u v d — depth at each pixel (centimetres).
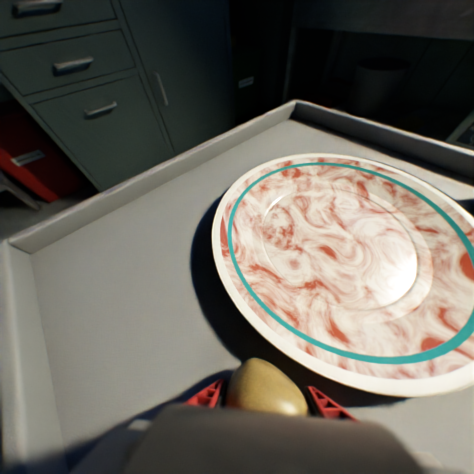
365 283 16.1
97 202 22.3
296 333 13.1
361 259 17.4
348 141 30.0
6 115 89.1
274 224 20.6
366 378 11.2
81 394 13.4
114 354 14.7
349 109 120.9
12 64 63.3
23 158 100.2
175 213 23.3
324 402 9.6
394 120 114.2
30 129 95.1
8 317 14.5
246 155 29.7
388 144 27.8
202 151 27.7
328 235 19.2
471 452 10.6
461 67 105.2
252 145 31.3
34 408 11.8
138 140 102.4
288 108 34.4
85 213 22.2
